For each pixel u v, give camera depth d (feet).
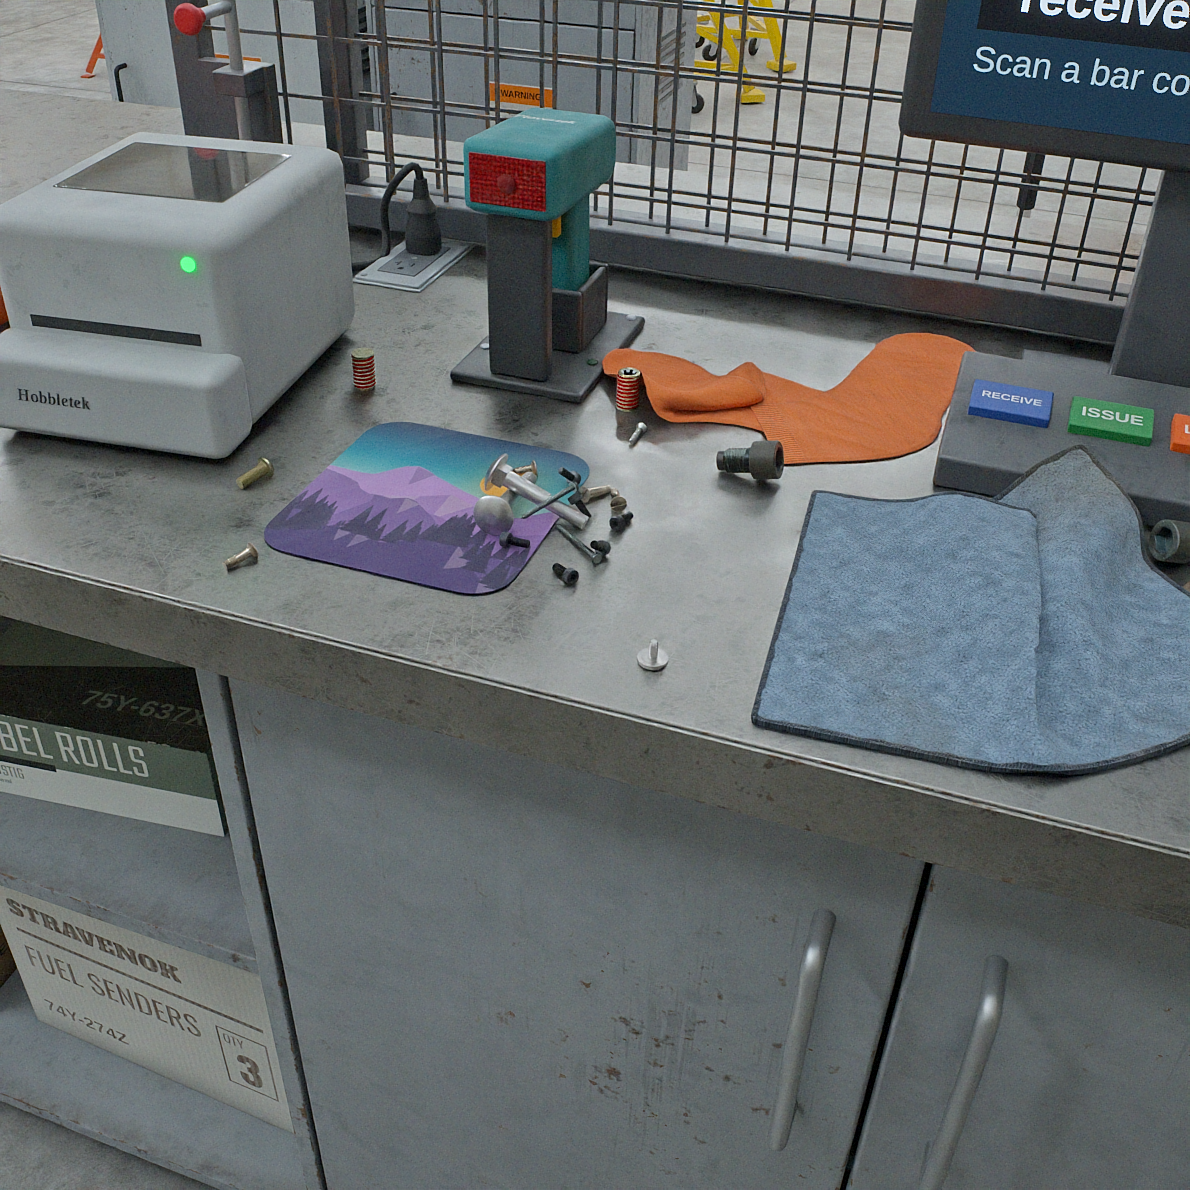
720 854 2.322
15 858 3.589
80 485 2.546
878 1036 2.457
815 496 2.546
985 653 2.103
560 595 2.273
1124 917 2.081
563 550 2.391
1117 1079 2.294
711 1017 2.593
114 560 2.333
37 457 2.634
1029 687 1.988
